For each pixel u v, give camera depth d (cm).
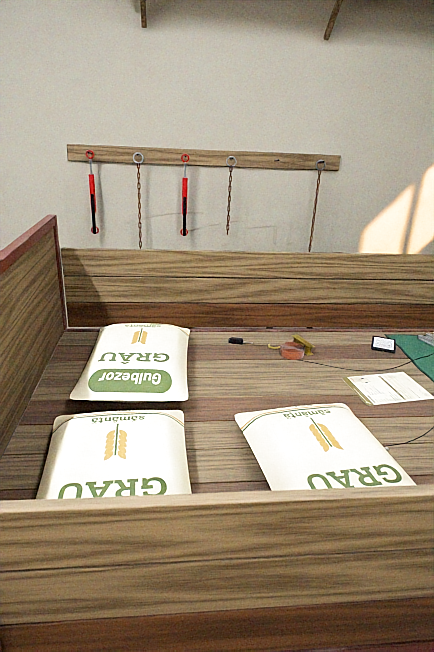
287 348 207.1
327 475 118.3
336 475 118.4
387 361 206.8
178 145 298.1
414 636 90.6
